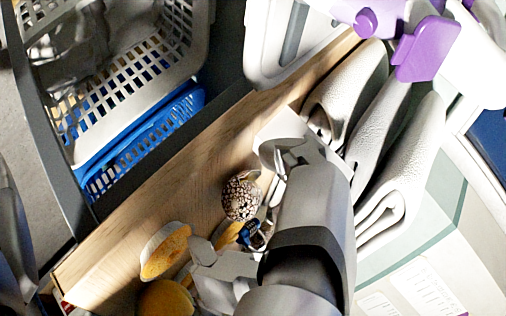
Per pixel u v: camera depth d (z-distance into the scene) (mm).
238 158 311
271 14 146
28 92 294
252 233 538
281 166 239
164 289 298
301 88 341
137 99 845
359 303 1108
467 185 645
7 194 369
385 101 372
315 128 405
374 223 395
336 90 360
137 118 911
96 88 836
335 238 129
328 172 161
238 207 293
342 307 130
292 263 129
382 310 1001
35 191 1071
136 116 822
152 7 888
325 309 106
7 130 789
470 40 112
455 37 112
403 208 343
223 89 1065
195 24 868
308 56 220
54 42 625
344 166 307
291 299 108
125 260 232
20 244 345
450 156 670
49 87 706
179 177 243
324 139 396
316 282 120
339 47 368
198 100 1113
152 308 280
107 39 860
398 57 114
